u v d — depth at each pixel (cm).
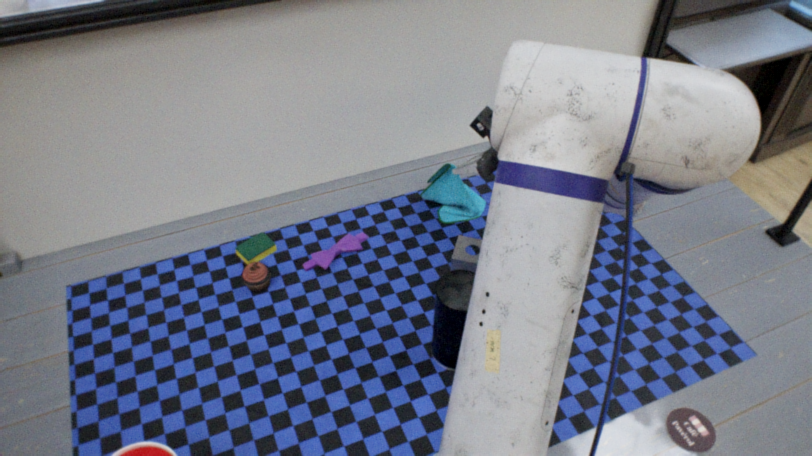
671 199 163.2
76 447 110.9
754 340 130.6
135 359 124.7
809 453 112.4
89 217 143.5
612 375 66.9
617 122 63.6
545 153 65.5
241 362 124.6
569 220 66.0
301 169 159.6
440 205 159.8
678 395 120.9
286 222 154.5
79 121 127.3
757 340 130.6
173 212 152.3
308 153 157.0
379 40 143.4
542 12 157.0
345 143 159.7
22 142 125.3
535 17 157.1
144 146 137.1
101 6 111.8
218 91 135.5
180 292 137.5
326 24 135.3
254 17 127.7
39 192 134.2
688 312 135.7
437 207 159.3
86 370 122.6
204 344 127.6
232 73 134.0
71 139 129.1
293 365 124.4
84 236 146.4
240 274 141.7
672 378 123.5
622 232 153.7
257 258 143.9
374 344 128.4
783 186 291.4
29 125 123.6
